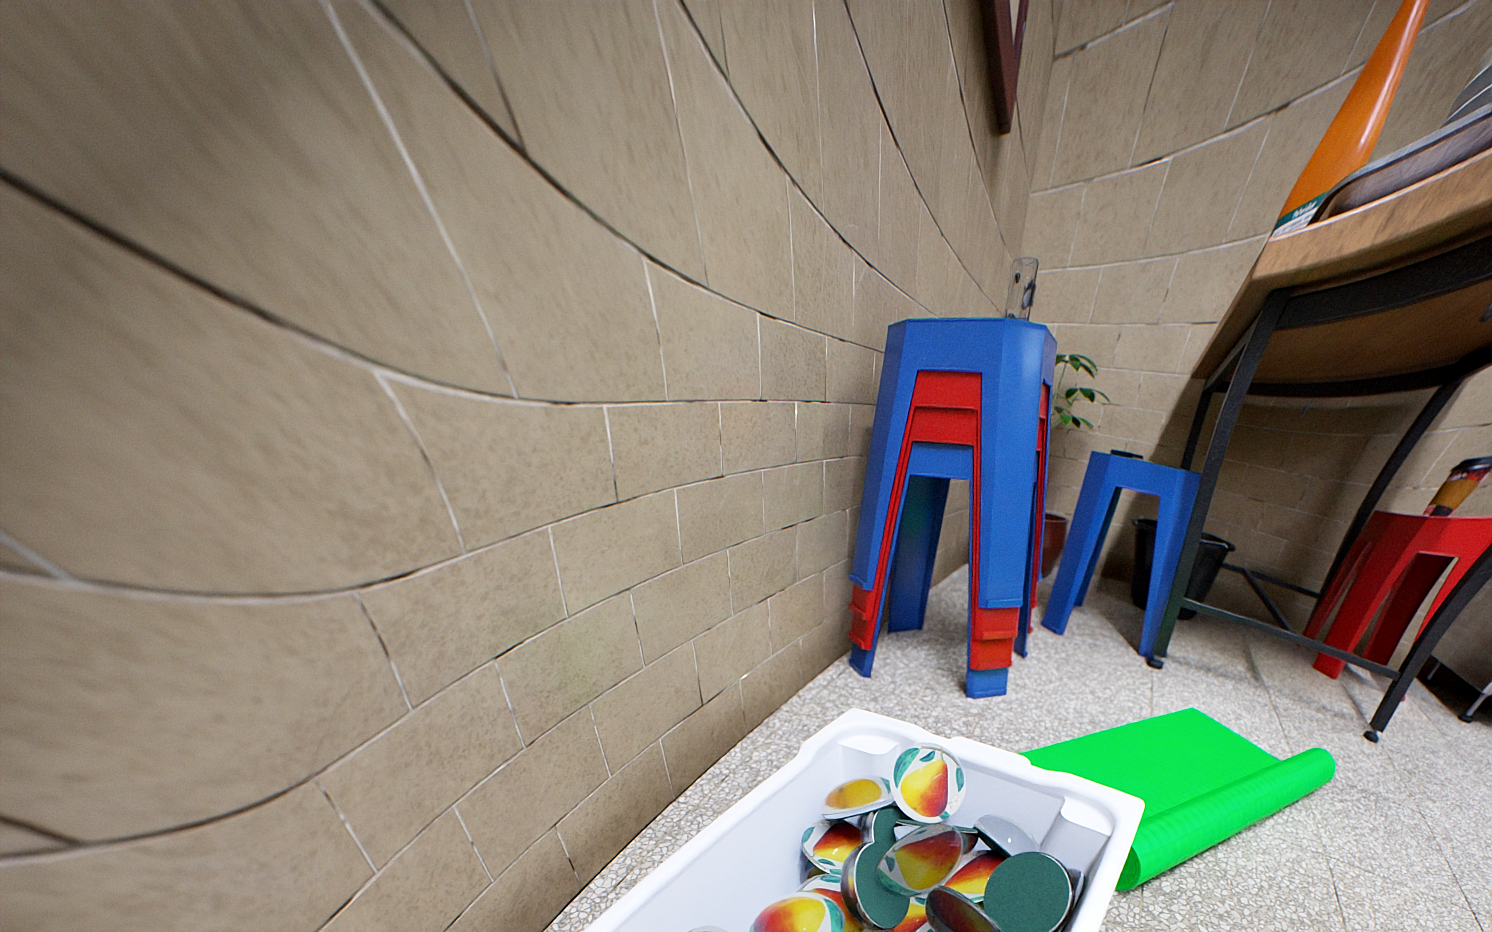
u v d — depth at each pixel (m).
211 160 0.250
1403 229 0.639
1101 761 0.903
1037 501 0.918
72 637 0.231
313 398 0.266
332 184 0.272
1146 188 1.130
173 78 0.247
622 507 0.494
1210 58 1.059
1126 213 1.153
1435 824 0.887
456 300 0.306
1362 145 0.786
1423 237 0.649
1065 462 1.600
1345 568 1.340
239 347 0.251
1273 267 0.669
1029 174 1.141
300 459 0.265
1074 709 1.039
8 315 0.223
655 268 0.407
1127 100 1.095
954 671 1.129
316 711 0.297
